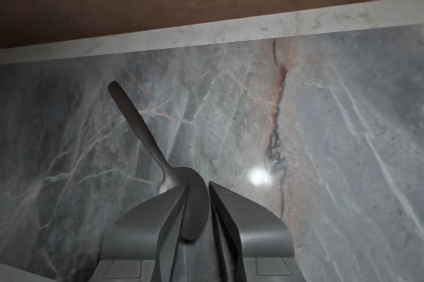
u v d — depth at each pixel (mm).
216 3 230
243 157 147
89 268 154
